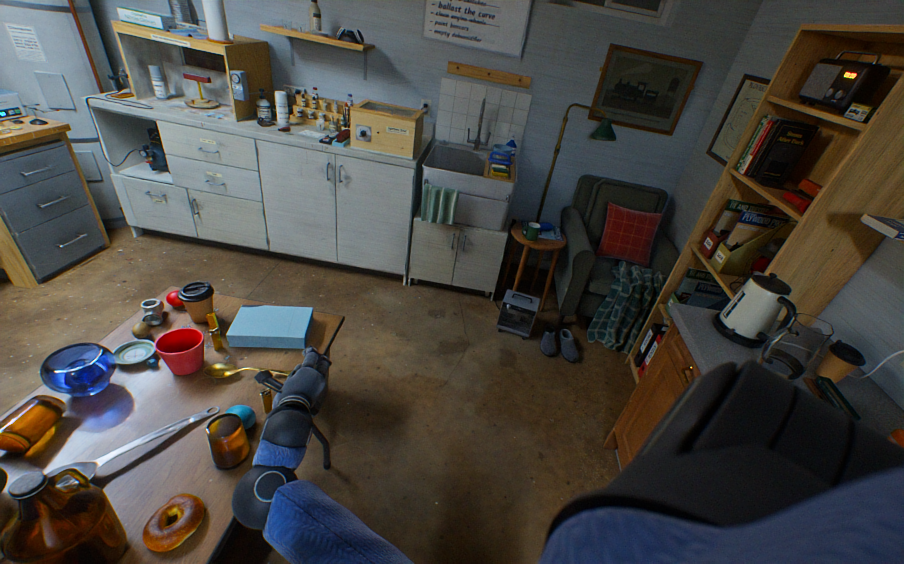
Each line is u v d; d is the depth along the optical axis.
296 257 2.950
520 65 2.658
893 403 1.308
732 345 1.419
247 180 2.567
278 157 2.472
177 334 1.160
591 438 2.122
